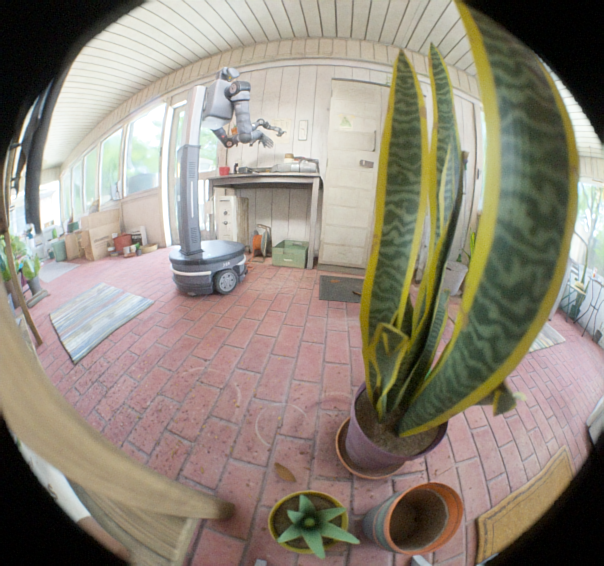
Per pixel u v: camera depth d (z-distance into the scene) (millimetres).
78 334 554
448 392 157
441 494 152
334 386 607
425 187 179
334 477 323
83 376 385
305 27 685
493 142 65
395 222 221
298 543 126
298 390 585
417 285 1510
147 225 2141
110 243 1936
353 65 1052
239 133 869
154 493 70
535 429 235
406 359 285
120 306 871
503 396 104
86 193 2042
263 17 487
